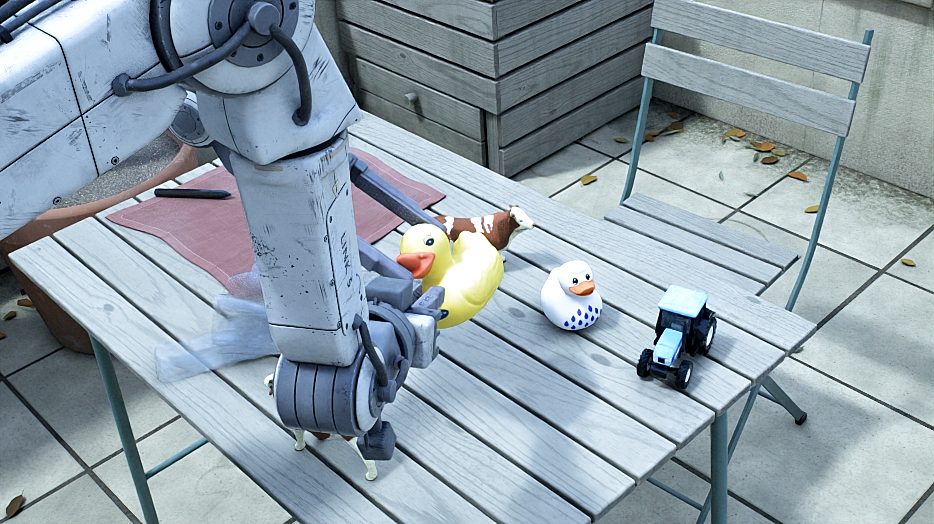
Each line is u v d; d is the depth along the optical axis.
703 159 2.985
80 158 0.506
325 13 3.146
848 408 2.151
